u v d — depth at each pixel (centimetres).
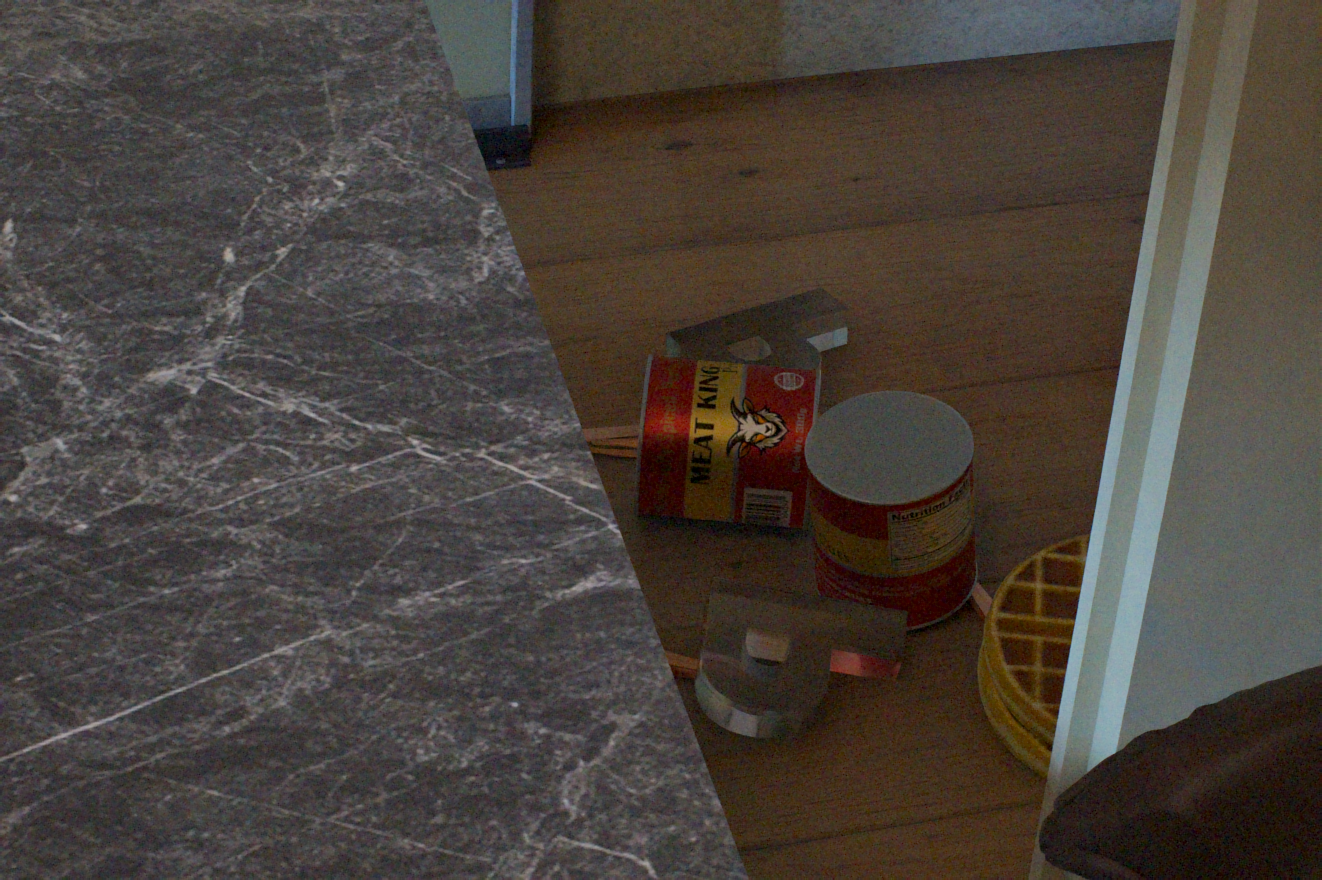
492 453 85.9
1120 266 213.4
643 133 222.4
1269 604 143.4
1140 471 139.9
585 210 215.2
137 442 85.5
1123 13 232.3
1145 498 140.1
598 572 82.5
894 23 227.7
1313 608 144.2
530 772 77.0
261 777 76.5
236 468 84.9
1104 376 204.4
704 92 226.6
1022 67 231.1
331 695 78.7
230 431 86.1
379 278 91.5
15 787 75.8
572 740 77.9
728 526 191.8
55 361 88.0
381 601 81.3
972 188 219.3
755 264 211.6
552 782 76.8
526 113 217.8
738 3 223.2
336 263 91.9
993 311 209.0
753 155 221.0
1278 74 124.0
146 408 86.6
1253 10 122.0
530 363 88.9
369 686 79.0
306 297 90.6
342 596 81.4
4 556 81.9
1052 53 232.7
